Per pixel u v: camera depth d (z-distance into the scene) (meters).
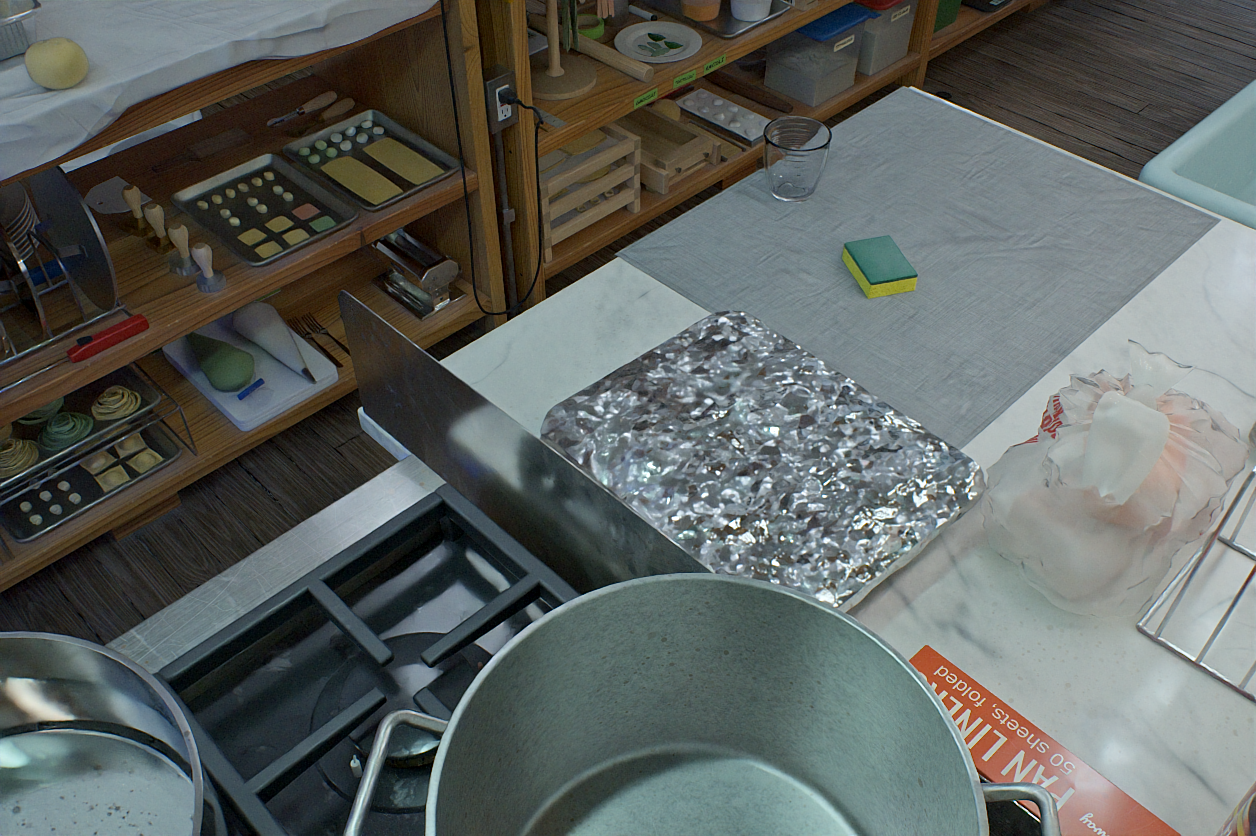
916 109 1.600
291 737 0.878
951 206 1.429
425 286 2.475
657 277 1.328
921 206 1.429
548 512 0.962
